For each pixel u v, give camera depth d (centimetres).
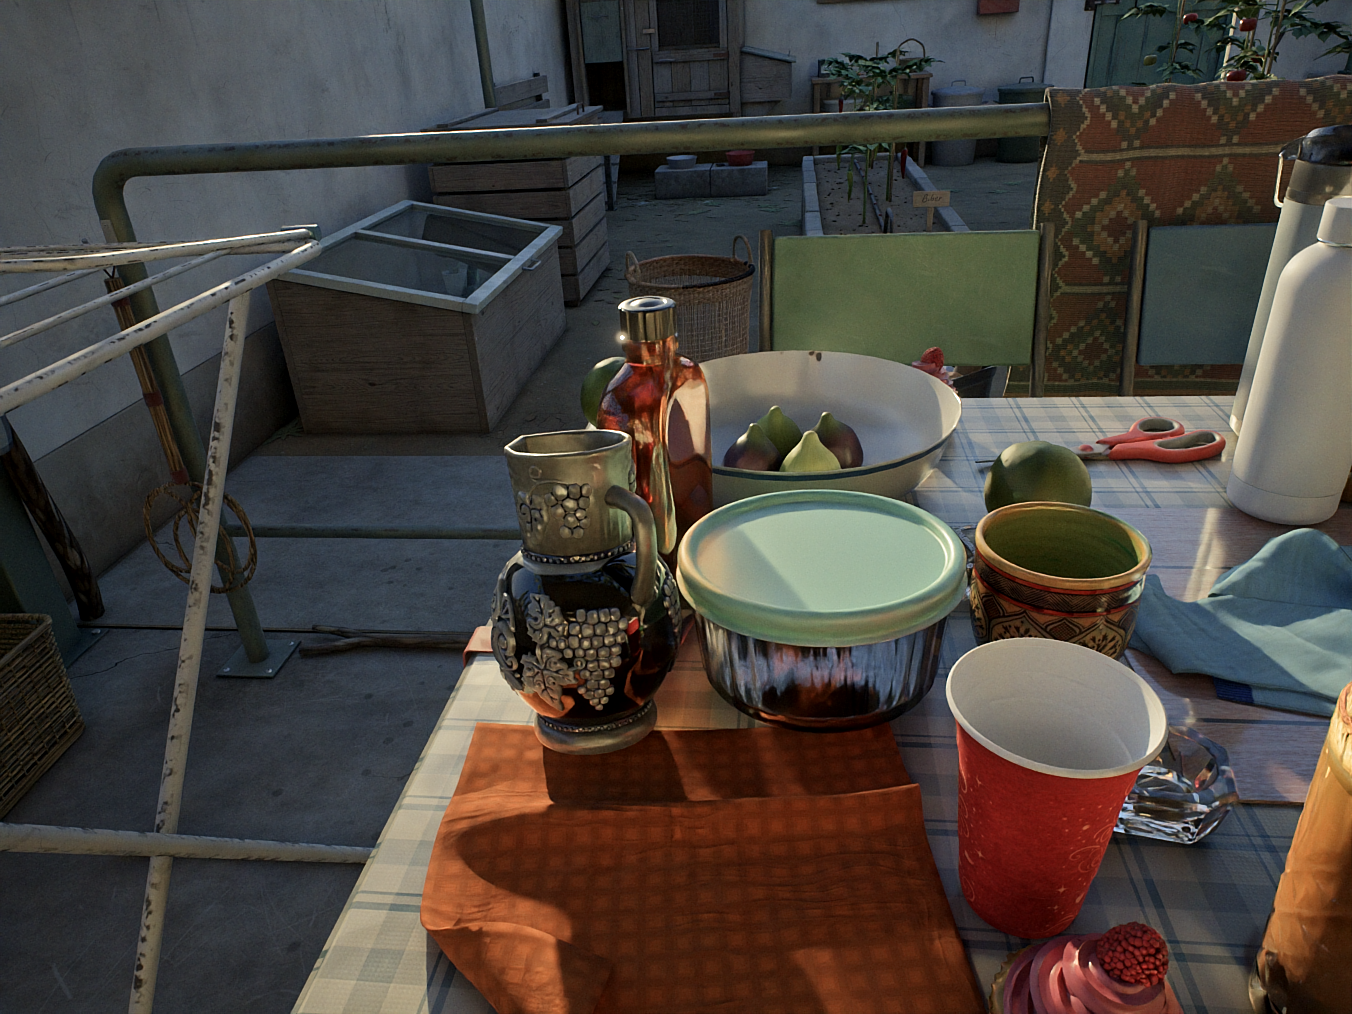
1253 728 48.6
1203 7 669.9
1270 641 53.9
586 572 45.2
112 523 224.7
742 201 621.9
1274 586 58.2
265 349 289.5
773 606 45.1
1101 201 125.2
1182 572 62.0
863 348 129.4
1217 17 391.3
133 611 205.2
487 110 428.9
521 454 44.5
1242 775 45.7
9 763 151.9
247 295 91.0
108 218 144.2
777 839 43.5
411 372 278.8
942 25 699.6
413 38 401.6
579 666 44.7
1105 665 37.6
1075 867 35.8
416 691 174.9
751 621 45.5
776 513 56.2
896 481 65.1
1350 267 58.0
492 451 273.0
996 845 36.4
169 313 75.2
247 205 280.2
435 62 426.4
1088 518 53.2
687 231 543.2
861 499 56.6
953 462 79.4
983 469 77.9
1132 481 74.4
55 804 153.7
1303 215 70.0
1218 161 121.7
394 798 150.5
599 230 444.7
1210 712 49.8
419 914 41.5
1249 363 77.2
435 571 213.3
